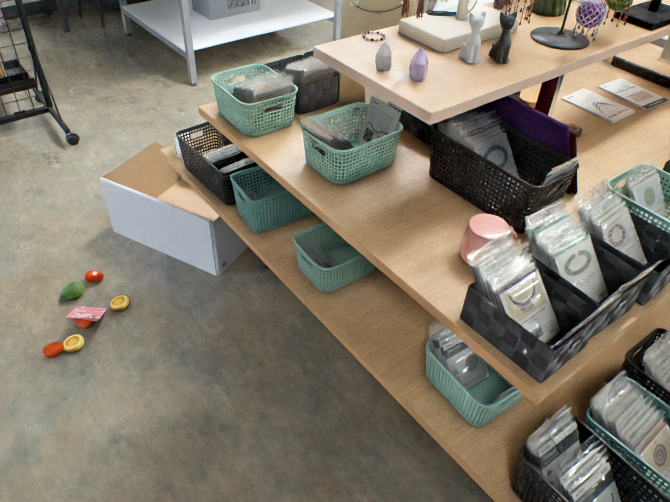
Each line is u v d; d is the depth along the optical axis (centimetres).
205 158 207.1
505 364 107.8
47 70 393.0
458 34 137.0
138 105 359.2
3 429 187.8
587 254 119.2
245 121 166.6
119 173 256.7
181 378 206.3
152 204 238.3
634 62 221.3
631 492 118.4
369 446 189.0
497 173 133.6
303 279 175.8
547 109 149.5
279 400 201.0
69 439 186.2
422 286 122.8
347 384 207.2
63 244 258.1
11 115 321.7
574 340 102.6
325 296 170.8
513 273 110.9
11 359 209.2
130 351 214.4
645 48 233.2
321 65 172.9
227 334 222.6
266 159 158.0
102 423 191.2
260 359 214.1
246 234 190.9
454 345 144.2
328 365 213.3
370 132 160.3
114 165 307.5
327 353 217.5
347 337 159.2
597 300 119.6
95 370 207.2
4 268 244.9
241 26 404.2
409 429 194.3
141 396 199.8
